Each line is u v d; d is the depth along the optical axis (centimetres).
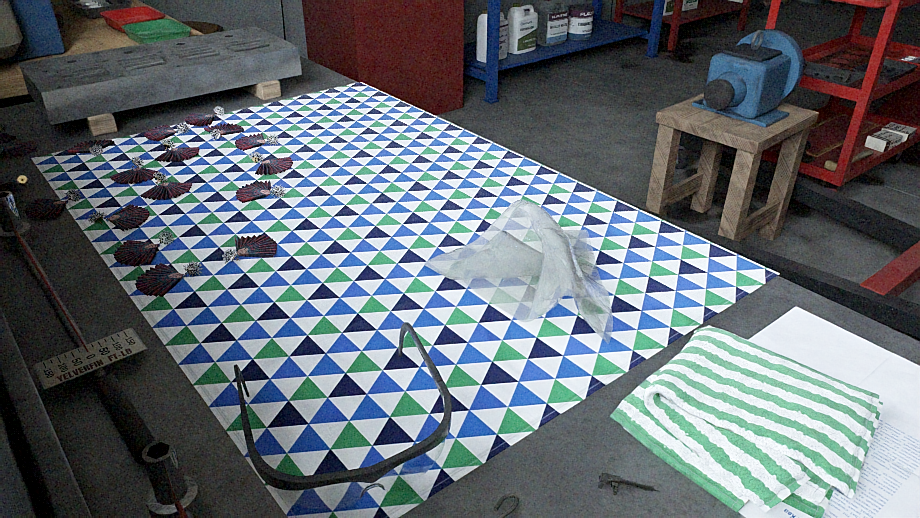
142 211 97.2
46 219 96.1
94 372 67.4
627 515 55.2
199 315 77.4
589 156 336.7
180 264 86.2
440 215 97.0
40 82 119.4
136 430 60.0
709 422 60.5
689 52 487.8
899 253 261.4
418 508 55.8
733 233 241.3
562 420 64.0
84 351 69.3
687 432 59.8
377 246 89.9
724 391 62.7
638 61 469.5
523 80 435.0
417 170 109.4
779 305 79.2
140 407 65.4
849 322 76.5
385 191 103.2
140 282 82.0
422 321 76.5
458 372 69.4
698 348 66.9
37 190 103.6
